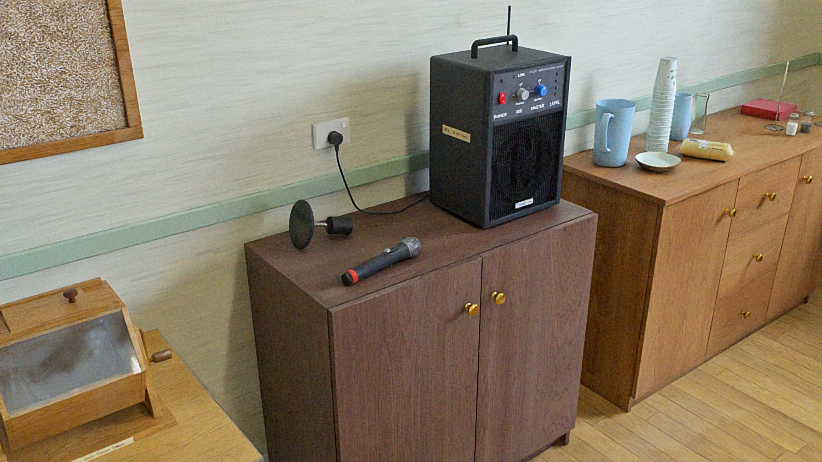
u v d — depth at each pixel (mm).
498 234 1997
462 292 1879
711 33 2983
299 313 1777
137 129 1685
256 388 2179
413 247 1845
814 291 3290
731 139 2807
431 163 2120
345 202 2147
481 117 1893
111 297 1441
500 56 1984
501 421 2179
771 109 3048
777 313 3119
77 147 1619
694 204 2398
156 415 1528
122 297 1827
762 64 3306
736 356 2964
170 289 1899
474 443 2133
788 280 3072
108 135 1651
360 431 1823
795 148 2706
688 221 2411
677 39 2858
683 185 2374
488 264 1903
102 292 1459
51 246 1664
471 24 2209
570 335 2248
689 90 2993
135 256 1811
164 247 1850
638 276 2441
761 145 2740
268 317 1951
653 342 2544
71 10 1530
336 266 1832
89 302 1410
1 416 1298
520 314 2059
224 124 1836
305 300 1729
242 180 1919
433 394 1946
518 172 2014
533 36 2382
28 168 1595
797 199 2859
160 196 1798
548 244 2028
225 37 1763
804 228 2992
